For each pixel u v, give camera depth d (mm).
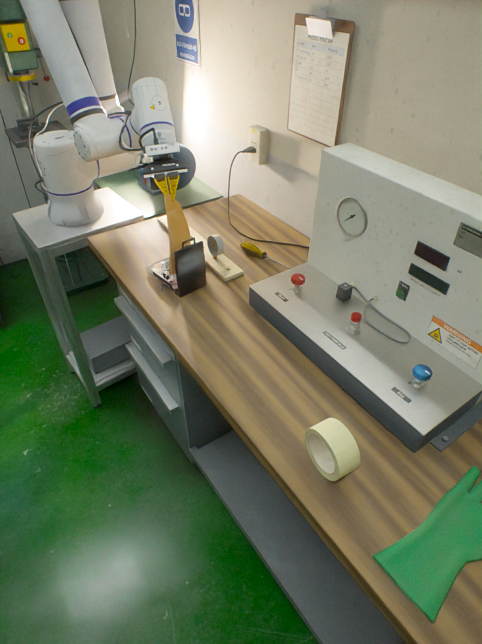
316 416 925
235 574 1459
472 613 644
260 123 1501
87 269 2770
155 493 1677
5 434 1869
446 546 716
